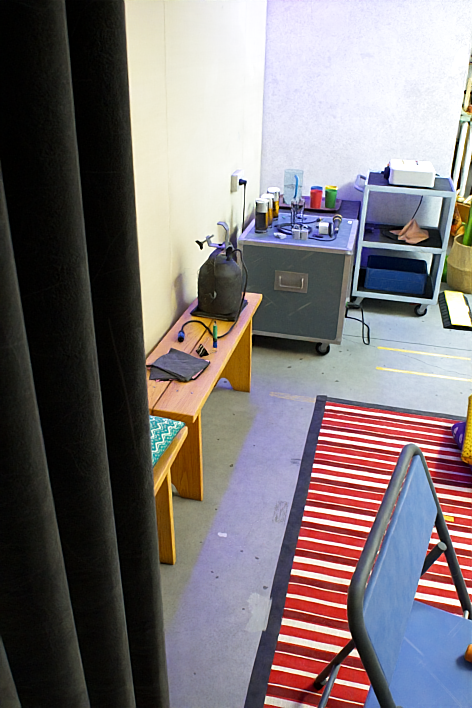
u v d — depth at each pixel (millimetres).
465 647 1103
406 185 3256
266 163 3802
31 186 392
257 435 2466
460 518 2046
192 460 2033
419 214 3717
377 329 3384
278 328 3018
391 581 886
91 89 433
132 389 557
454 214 4040
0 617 460
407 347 3195
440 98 3391
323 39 3398
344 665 1551
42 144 382
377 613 825
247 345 2646
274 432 2487
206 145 2597
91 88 433
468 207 4081
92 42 419
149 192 2022
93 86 432
